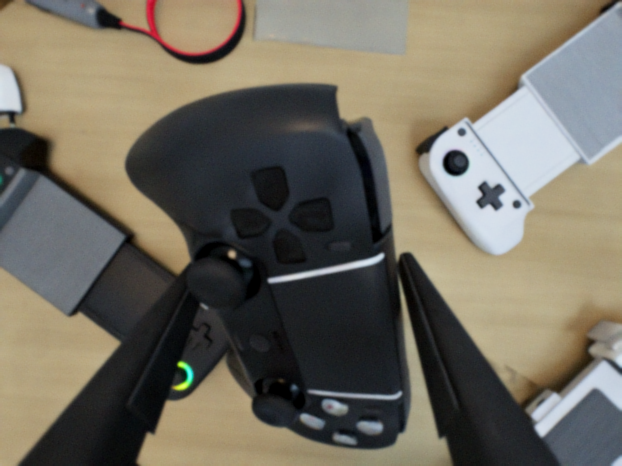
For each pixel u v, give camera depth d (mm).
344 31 260
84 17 244
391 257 90
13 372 256
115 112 260
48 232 243
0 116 257
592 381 232
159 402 83
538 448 61
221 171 80
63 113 260
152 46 260
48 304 257
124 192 258
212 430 255
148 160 94
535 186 234
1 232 244
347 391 114
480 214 223
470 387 71
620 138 231
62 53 261
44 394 256
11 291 257
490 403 68
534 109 235
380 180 81
